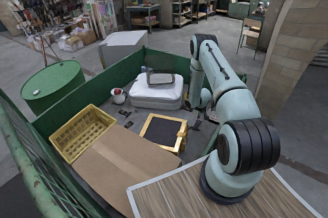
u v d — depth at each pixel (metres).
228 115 0.335
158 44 3.662
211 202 0.407
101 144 0.770
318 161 1.334
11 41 6.618
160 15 4.339
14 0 4.115
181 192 0.440
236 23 4.953
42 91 1.070
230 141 0.291
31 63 3.893
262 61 2.888
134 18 4.525
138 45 1.667
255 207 0.374
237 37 3.883
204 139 1.053
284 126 1.697
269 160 0.266
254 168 0.275
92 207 0.504
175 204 0.415
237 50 3.083
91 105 1.138
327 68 2.581
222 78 0.394
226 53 3.161
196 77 0.722
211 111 1.189
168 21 4.321
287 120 1.757
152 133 1.038
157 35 4.145
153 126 1.079
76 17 5.458
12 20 7.103
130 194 0.447
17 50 5.212
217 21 5.092
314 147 1.445
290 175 1.269
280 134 1.623
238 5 5.012
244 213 0.368
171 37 3.962
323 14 0.844
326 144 1.458
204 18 5.410
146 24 4.246
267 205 0.373
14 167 1.548
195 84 0.758
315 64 2.664
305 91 2.135
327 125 1.636
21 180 0.660
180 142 0.971
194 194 0.431
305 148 1.448
